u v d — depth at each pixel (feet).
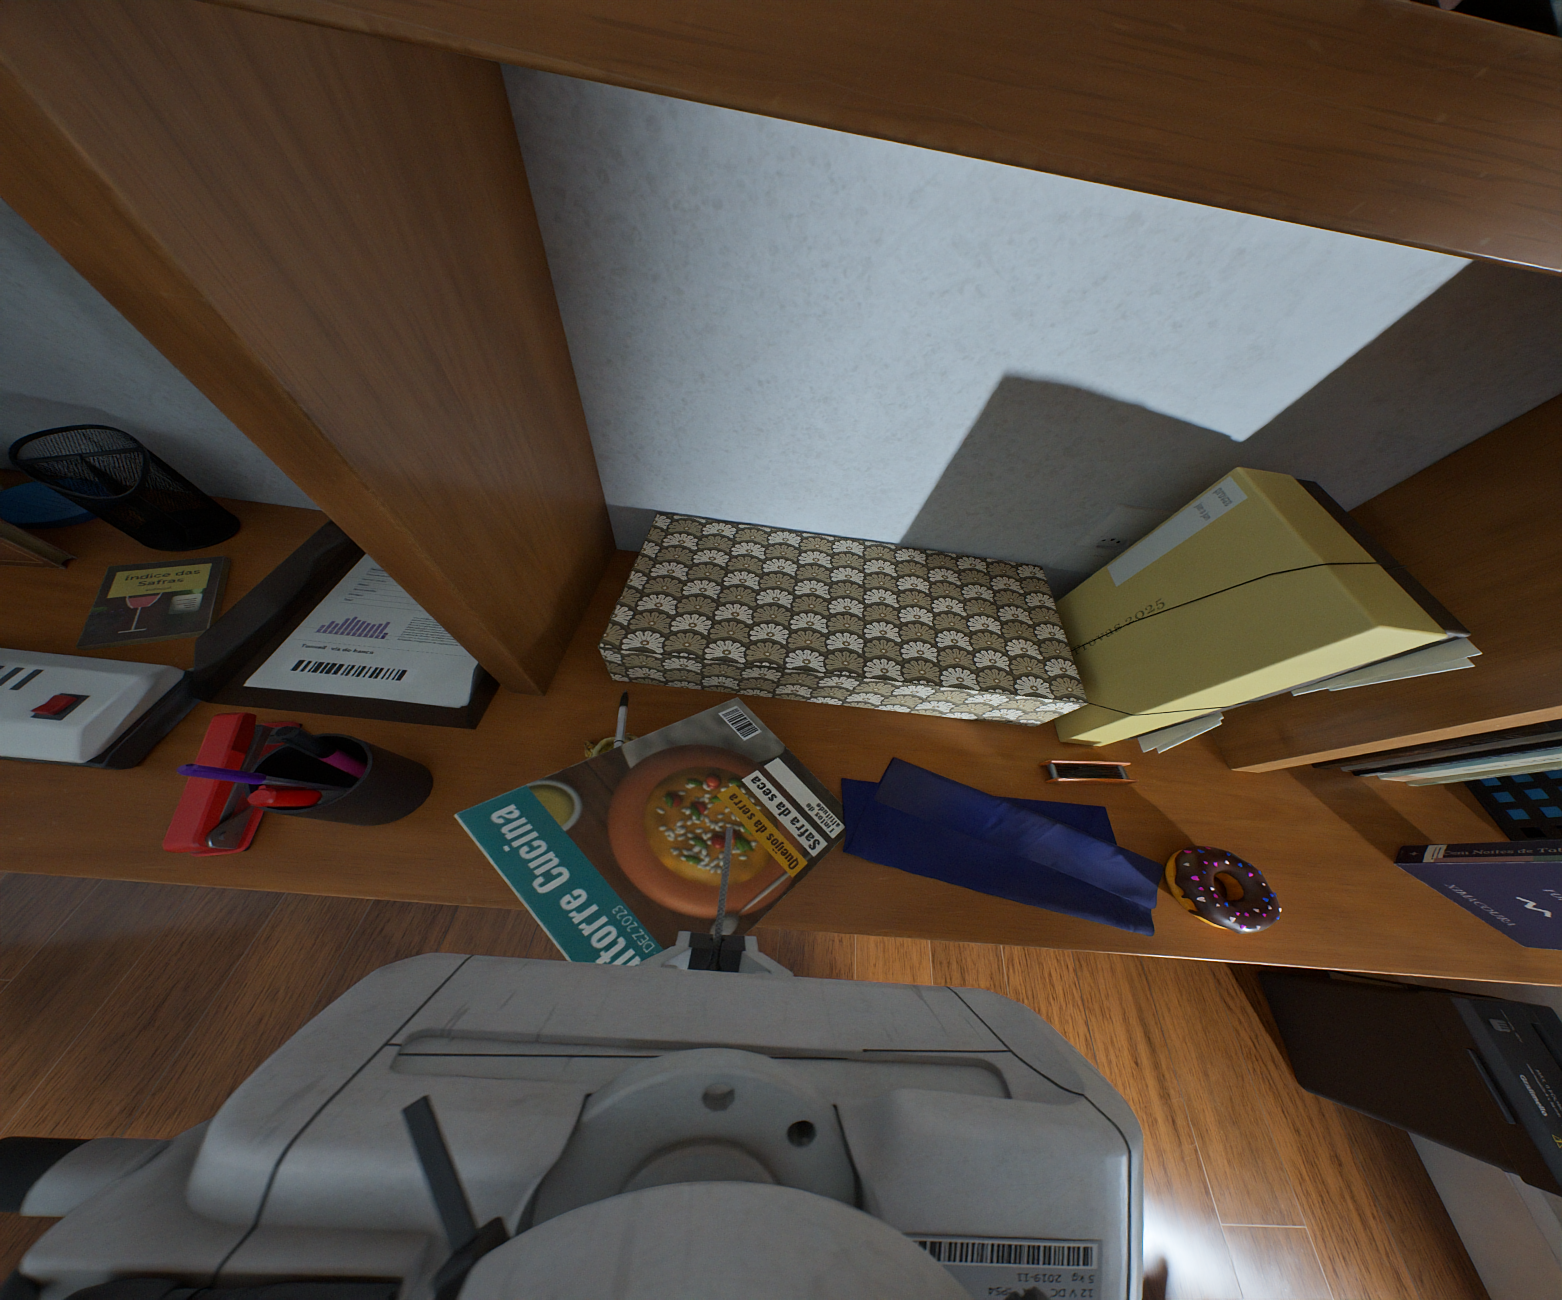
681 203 1.064
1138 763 1.884
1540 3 0.347
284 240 0.594
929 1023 0.453
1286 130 0.364
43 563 1.745
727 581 1.777
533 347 1.192
